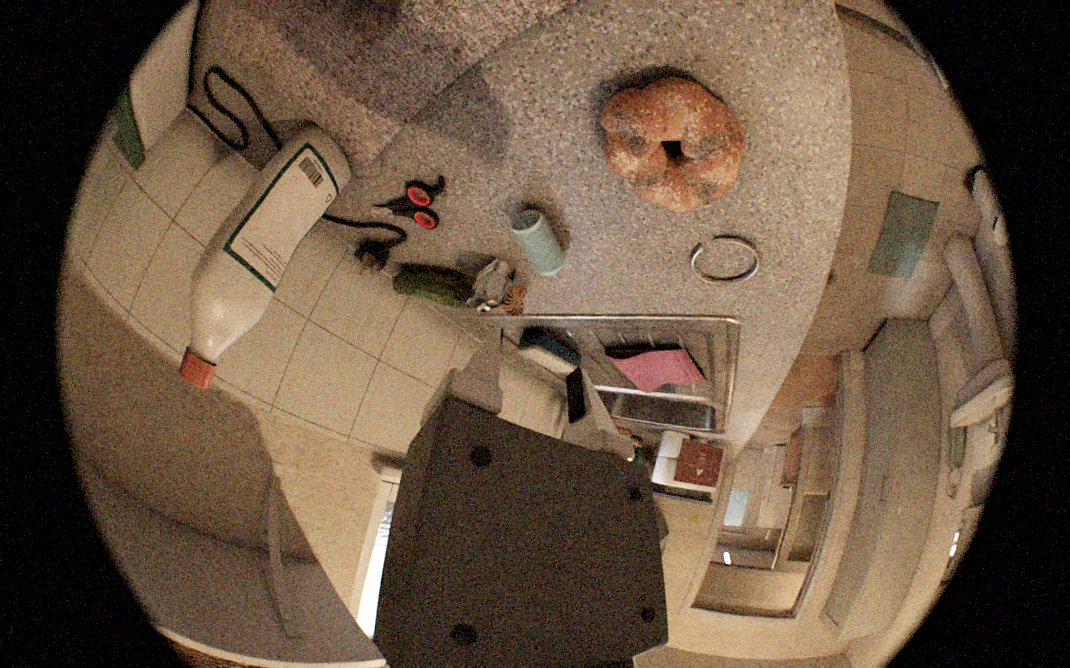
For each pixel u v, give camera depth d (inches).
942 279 17.84
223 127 7.06
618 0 3.16
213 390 10.00
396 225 13.37
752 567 82.13
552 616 2.31
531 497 3.30
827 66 2.10
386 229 13.95
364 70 5.28
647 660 39.17
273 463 12.73
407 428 21.24
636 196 8.10
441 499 2.68
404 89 5.95
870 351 46.35
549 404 36.72
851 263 35.13
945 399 17.42
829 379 73.26
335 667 5.30
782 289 8.77
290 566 11.05
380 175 10.14
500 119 6.92
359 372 18.19
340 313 17.00
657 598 3.05
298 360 14.68
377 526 22.61
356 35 4.11
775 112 3.94
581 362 24.11
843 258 35.60
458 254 14.37
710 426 32.56
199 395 9.14
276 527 10.65
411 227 13.22
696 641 42.32
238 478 10.54
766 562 123.61
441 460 2.97
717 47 3.32
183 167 6.31
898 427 27.92
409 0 3.34
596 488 3.95
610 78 5.03
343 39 4.15
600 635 2.31
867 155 17.99
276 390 13.39
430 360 23.03
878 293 35.27
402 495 3.42
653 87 4.52
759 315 10.69
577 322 17.08
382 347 19.63
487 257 13.88
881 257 28.73
